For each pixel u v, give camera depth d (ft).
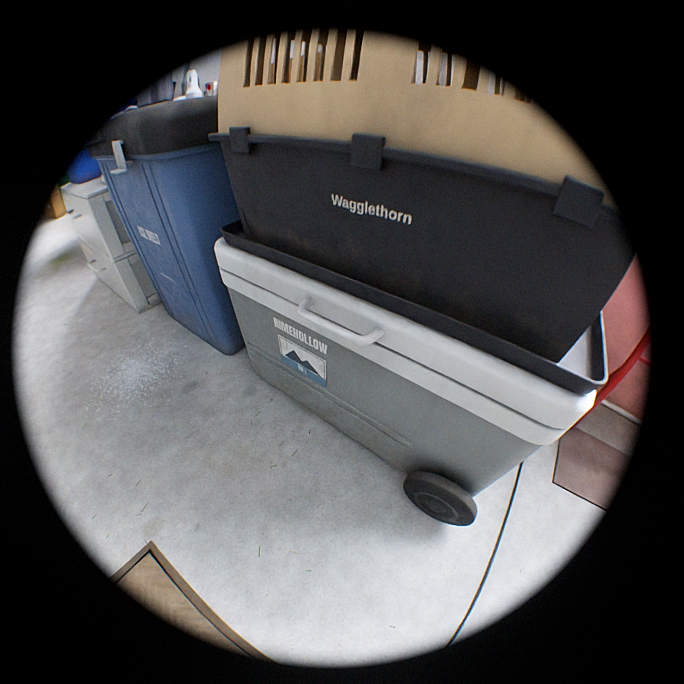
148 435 2.241
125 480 1.954
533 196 0.709
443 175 0.825
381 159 0.869
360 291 1.296
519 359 1.004
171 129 1.396
